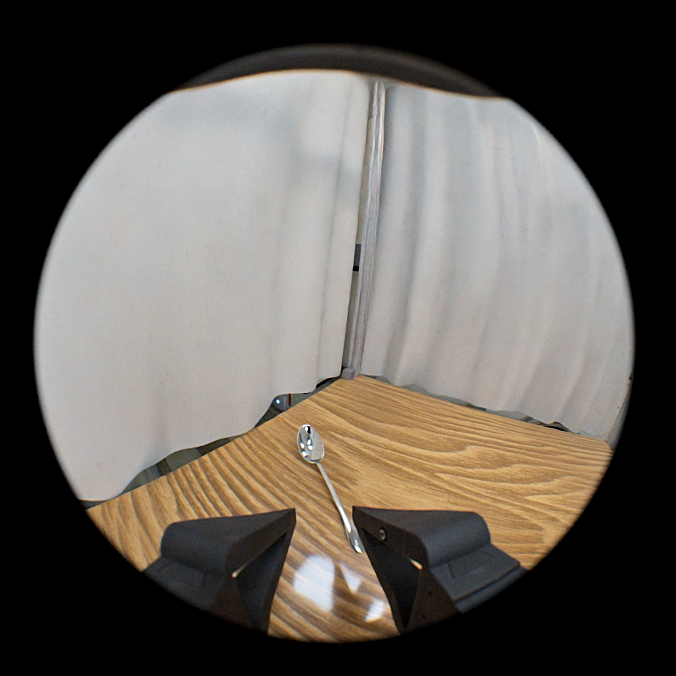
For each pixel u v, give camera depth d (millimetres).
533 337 242
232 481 143
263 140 134
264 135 132
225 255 155
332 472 174
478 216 249
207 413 176
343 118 214
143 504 86
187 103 67
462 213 265
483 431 235
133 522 67
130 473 102
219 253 151
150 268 113
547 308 223
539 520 82
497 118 158
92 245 64
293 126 160
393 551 55
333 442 217
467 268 281
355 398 318
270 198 176
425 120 230
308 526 116
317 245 265
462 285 292
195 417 166
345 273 340
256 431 217
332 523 120
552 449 168
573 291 187
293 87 123
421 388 958
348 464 186
